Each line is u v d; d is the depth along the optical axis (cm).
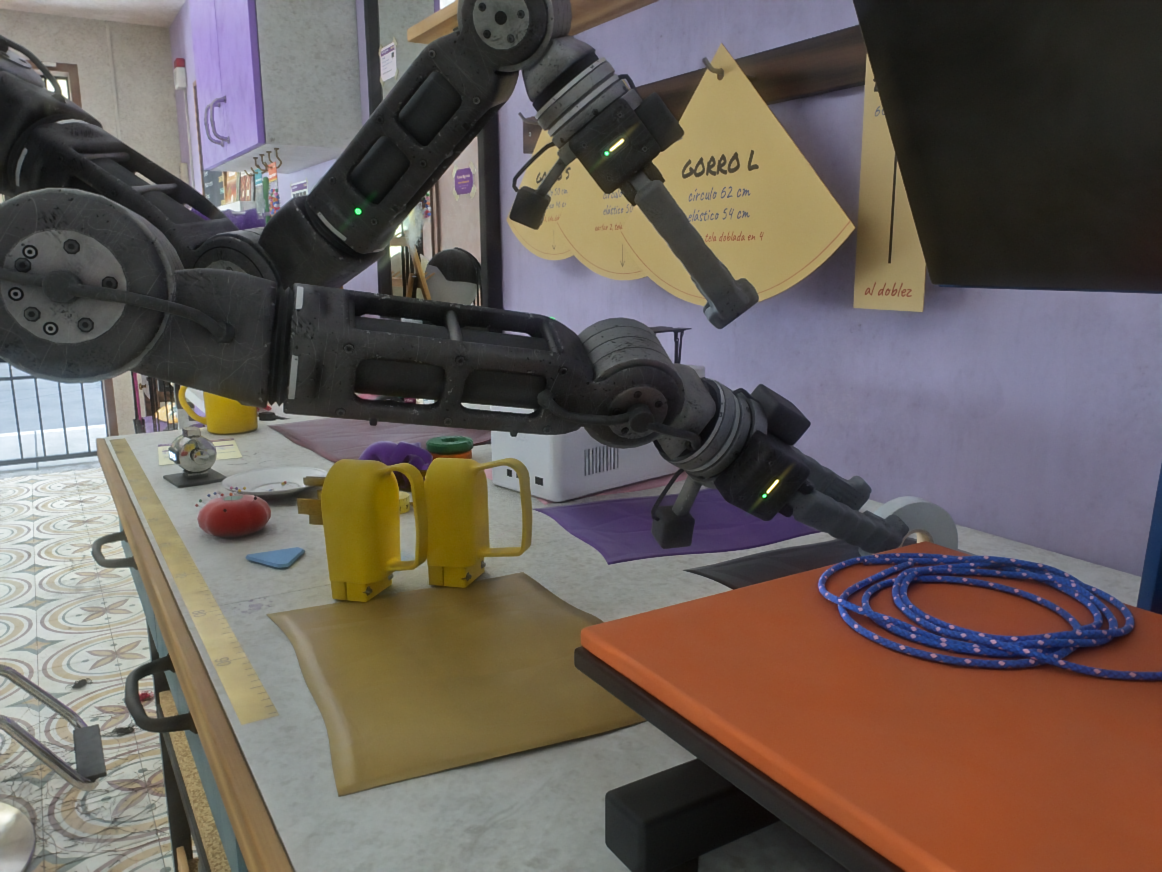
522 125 163.9
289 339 47.8
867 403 102.4
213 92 266.2
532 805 45.3
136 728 223.9
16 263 42.7
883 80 43.9
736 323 119.9
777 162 100.4
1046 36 36.7
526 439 101.8
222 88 254.7
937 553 49.8
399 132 64.1
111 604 305.0
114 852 177.7
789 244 100.2
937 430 94.7
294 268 70.3
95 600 308.7
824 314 106.4
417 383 51.9
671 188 117.2
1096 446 80.5
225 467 118.6
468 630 66.0
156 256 45.0
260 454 126.2
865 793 27.8
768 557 81.9
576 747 50.6
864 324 101.5
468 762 48.7
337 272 70.0
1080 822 26.3
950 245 46.5
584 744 50.9
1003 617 41.1
